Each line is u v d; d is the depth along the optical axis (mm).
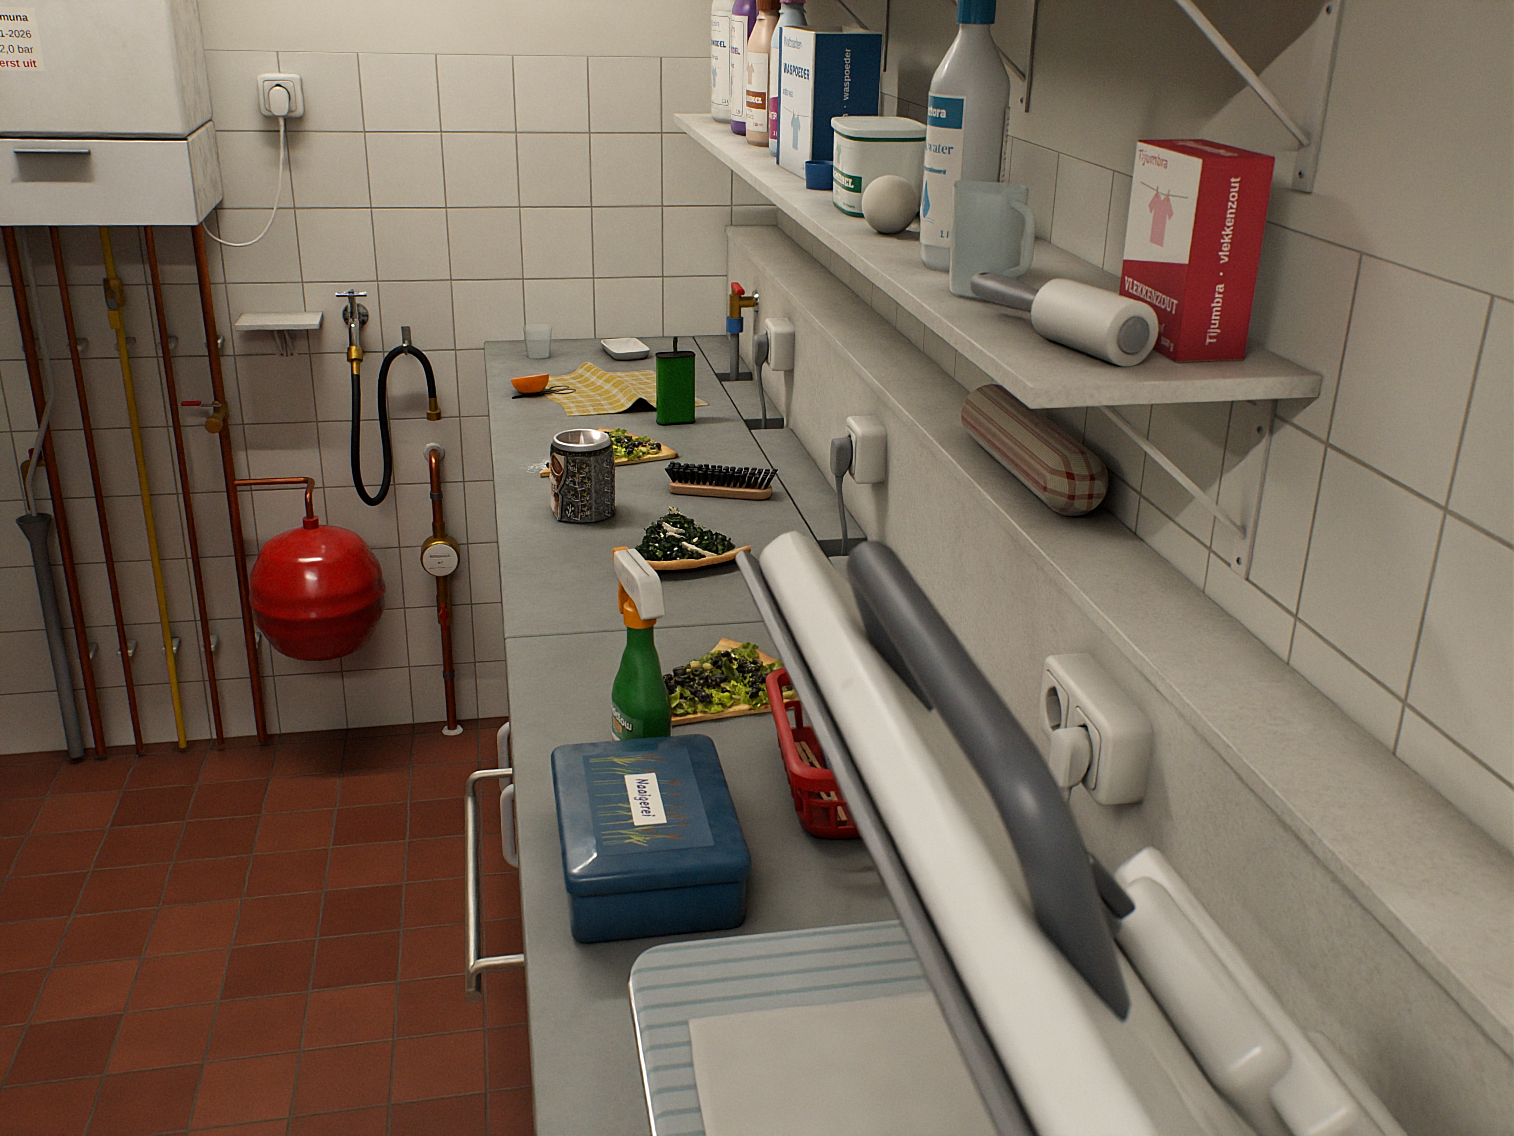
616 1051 1119
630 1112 1061
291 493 3196
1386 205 1063
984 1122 913
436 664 3413
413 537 3286
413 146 2973
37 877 2873
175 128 2582
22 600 3174
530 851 1364
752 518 2183
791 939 1079
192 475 3141
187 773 3236
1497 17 944
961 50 1441
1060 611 1416
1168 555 1427
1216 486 1326
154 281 2915
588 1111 1062
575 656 1743
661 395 2585
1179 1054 687
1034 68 1697
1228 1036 716
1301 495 1190
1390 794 1031
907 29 2171
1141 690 1249
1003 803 556
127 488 3125
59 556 3153
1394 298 1059
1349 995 968
